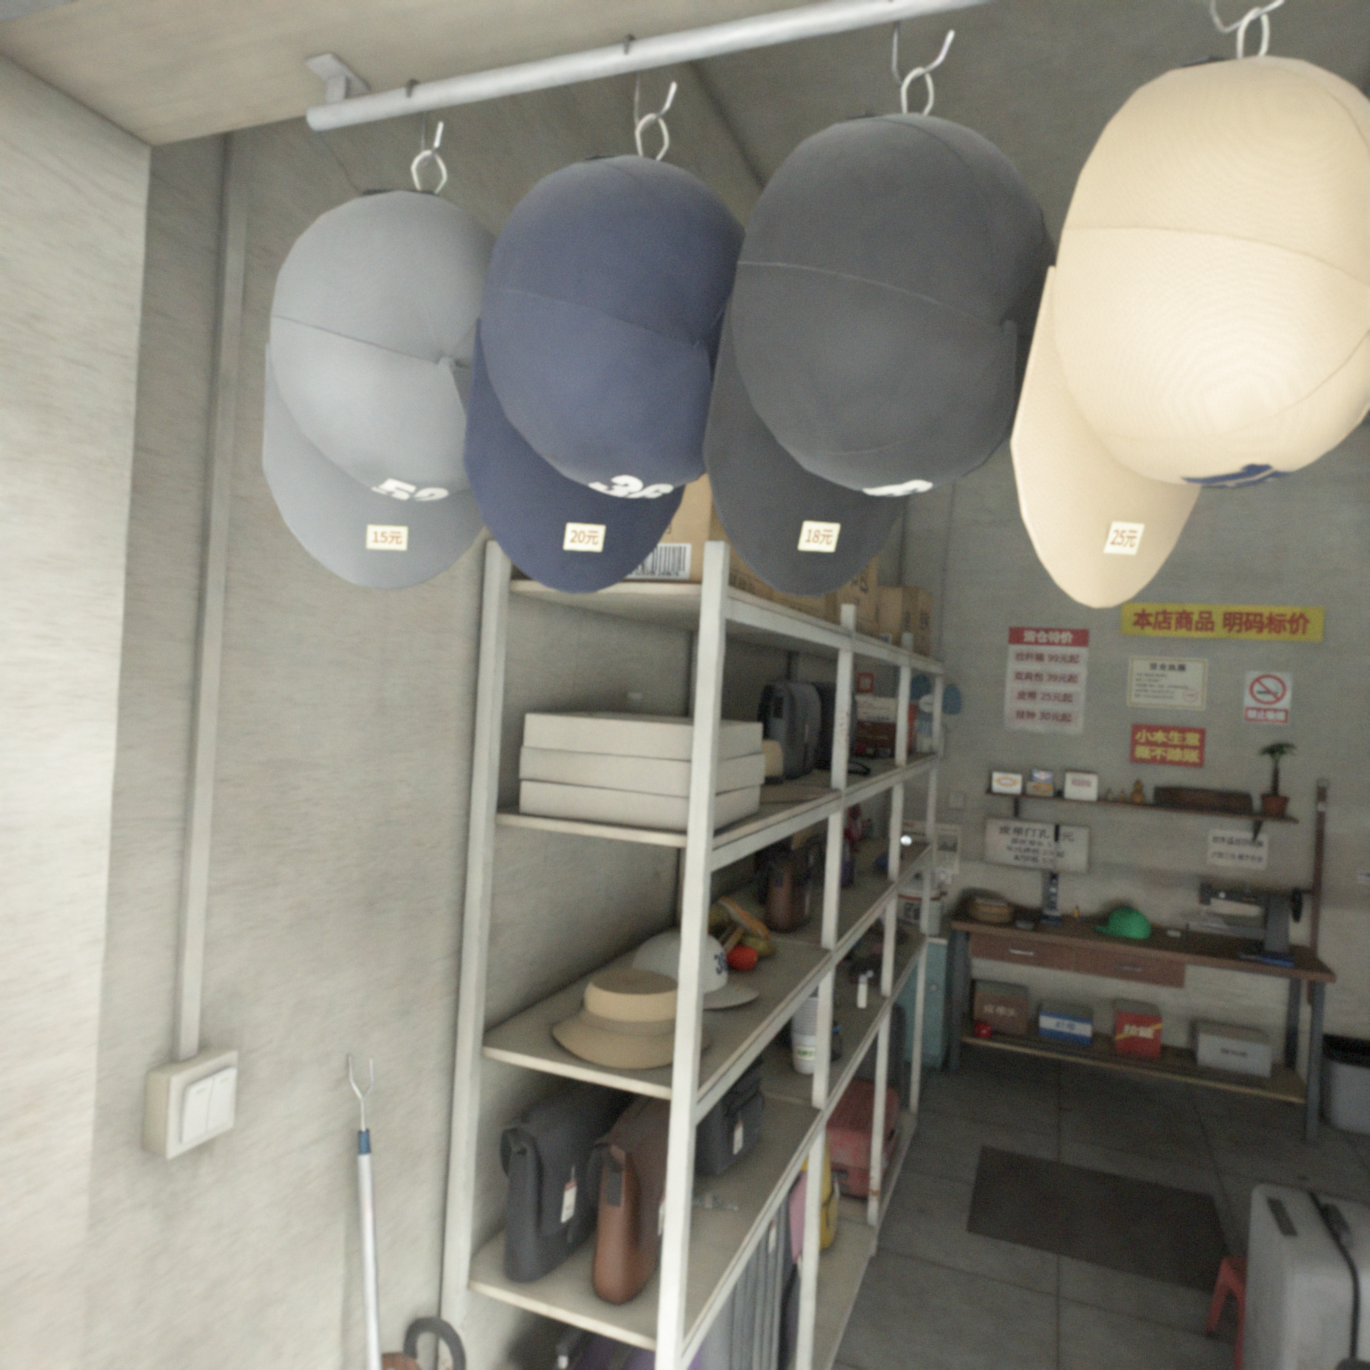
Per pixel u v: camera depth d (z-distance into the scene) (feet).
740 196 8.586
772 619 5.480
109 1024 3.236
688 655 8.028
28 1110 2.486
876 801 16.841
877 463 1.669
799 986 6.604
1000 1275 10.243
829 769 9.179
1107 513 1.682
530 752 5.214
